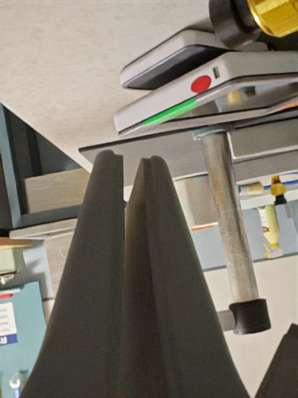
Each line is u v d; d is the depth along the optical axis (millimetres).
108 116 362
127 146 458
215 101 271
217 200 440
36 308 2632
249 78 227
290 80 254
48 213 2165
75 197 2190
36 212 2168
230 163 442
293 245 2626
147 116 265
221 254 2641
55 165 2718
